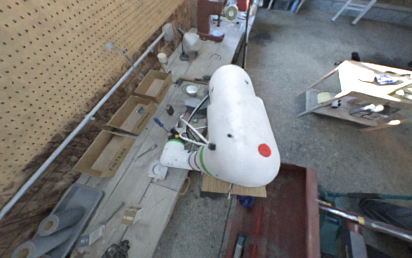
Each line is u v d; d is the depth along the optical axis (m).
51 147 0.546
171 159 0.538
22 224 0.543
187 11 1.224
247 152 0.170
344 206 1.345
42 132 0.480
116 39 0.628
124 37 0.665
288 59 2.374
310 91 1.765
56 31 0.423
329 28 2.890
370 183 1.453
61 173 0.625
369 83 1.193
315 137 1.687
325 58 2.416
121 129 0.803
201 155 0.284
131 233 0.620
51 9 0.396
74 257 0.578
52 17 0.404
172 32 1.032
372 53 2.523
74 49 0.484
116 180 0.721
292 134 1.698
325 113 1.609
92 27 0.515
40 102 0.446
